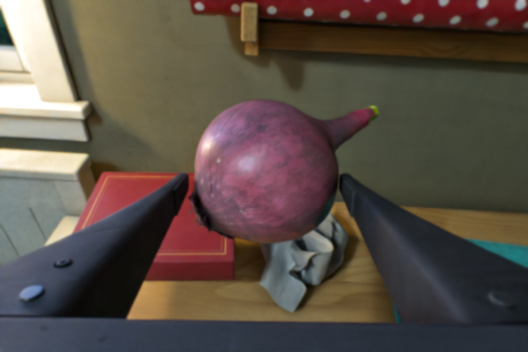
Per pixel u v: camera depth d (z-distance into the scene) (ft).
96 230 0.335
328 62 1.699
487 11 1.232
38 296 0.232
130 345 0.165
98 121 1.973
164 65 1.751
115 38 1.681
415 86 1.750
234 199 0.472
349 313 1.598
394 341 0.166
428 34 1.552
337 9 1.256
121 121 1.966
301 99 1.826
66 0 1.586
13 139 2.081
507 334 0.170
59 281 0.249
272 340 0.167
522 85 1.719
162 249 1.305
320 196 0.479
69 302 0.233
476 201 2.192
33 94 1.930
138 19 1.621
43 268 0.265
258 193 0.458
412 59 1.669
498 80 1.710
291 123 0.481
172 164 2.135
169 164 2.137
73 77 1.817
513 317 0.213
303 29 1.567
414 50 1.598
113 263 0.290
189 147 2.051
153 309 1.578
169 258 1.274
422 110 1.829
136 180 1.621
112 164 2.160
